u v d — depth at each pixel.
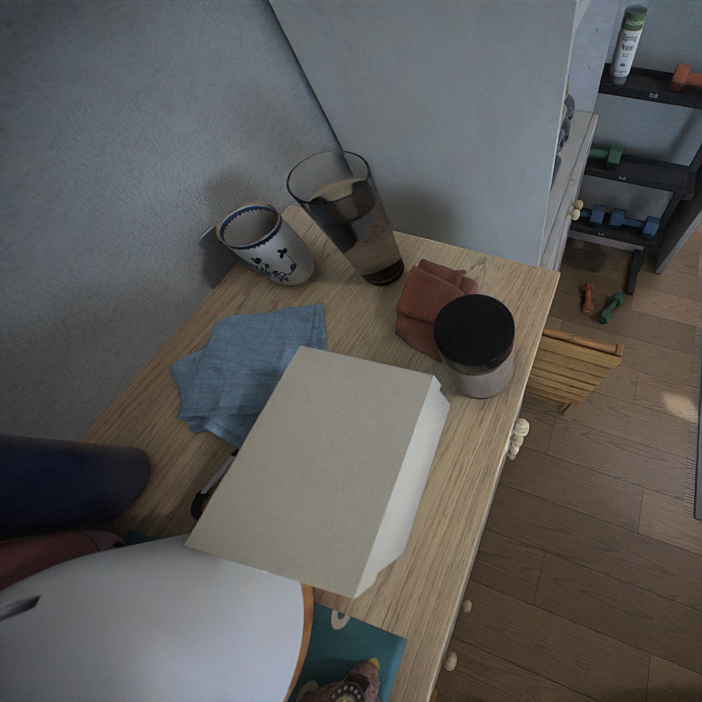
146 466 0.262
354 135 0.441
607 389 1.244
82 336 0.274
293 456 0.189
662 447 1.145
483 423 0.283
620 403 1.219
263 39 0.341
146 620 0.132
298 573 0.164
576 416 1.197
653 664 0.884
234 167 0.350
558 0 0.256
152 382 0.303
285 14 0.330
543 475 1.105
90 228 0.260
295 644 0.188
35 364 0.253
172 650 0.131
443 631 0.219
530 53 0.294
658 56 0.896
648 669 0.879
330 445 0.192
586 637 0.911
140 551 0.157
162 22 0.266
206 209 0.336
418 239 0.384
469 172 0.436
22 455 0.196
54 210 0.240
